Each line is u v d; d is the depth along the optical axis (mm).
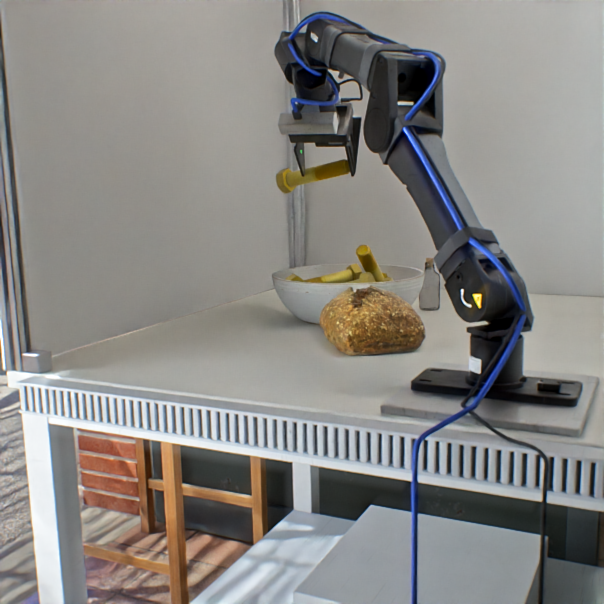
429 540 1482
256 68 1630
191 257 1452
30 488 1094
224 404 894
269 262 1737
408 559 1411
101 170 1209
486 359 855
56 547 1093
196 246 1465
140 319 1322
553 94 1538
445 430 790
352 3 1680
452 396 865
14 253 1020
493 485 754
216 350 1155
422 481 831
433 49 1623
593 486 716
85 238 1185
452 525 1543
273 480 2152
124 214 1266
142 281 1321
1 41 981
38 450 1073
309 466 1871
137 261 1305
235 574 1607
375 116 973
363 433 806
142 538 2268
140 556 1810
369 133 990
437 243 913
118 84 1233
